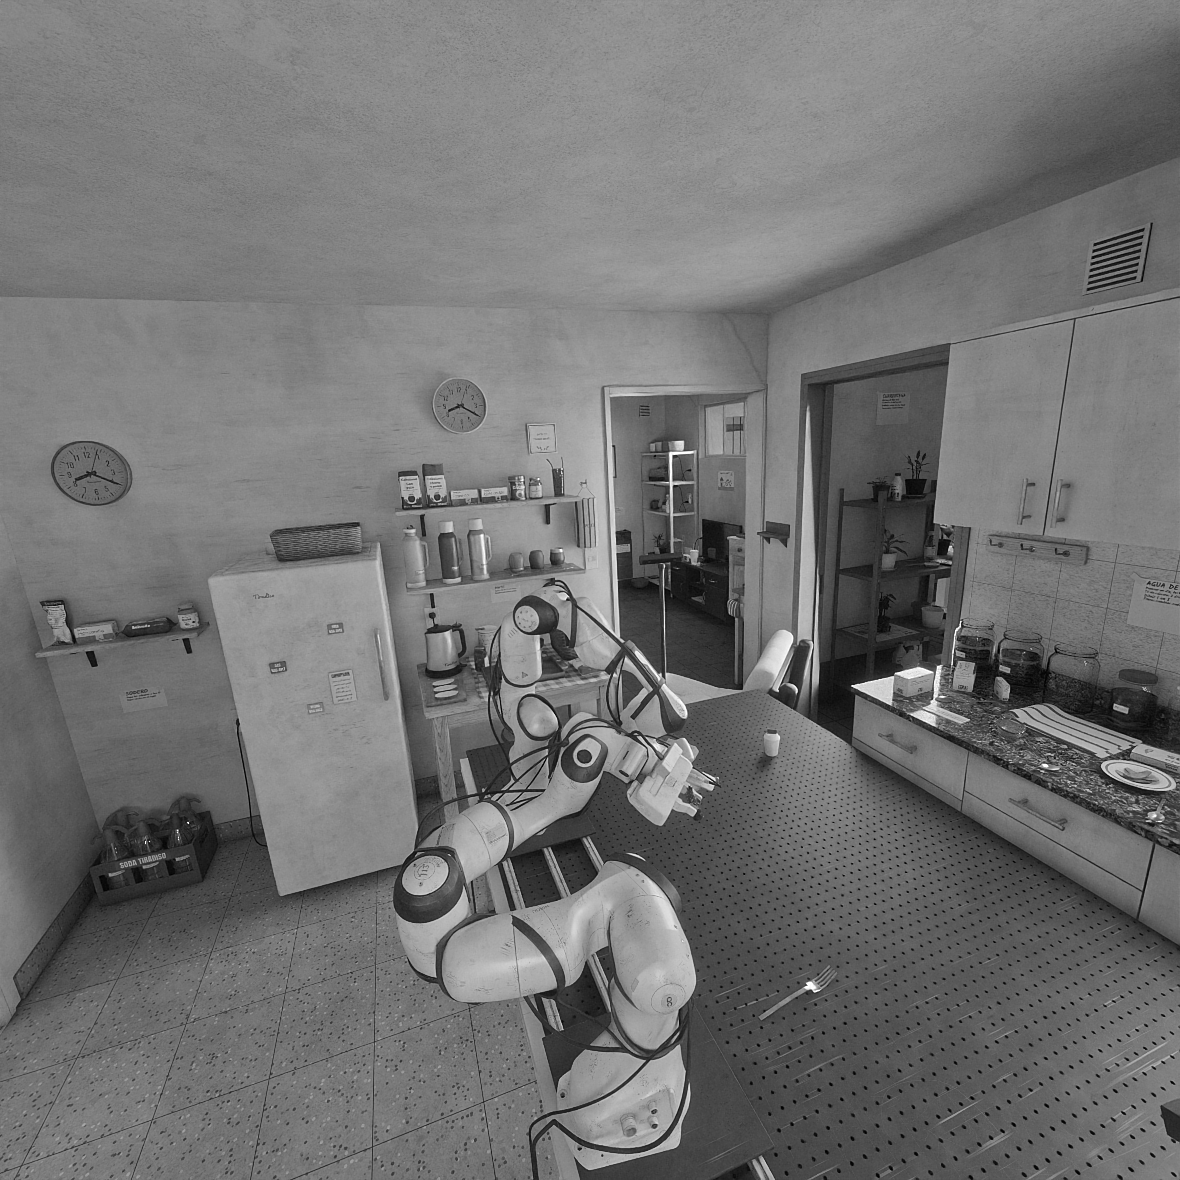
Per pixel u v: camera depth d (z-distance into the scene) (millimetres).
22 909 2084
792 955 1221
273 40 928
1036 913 1292
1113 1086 948
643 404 7042
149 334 2294
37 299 2162
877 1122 917
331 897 2412
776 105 1187
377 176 1389
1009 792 1610
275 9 865
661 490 7386
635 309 2881
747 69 1067
